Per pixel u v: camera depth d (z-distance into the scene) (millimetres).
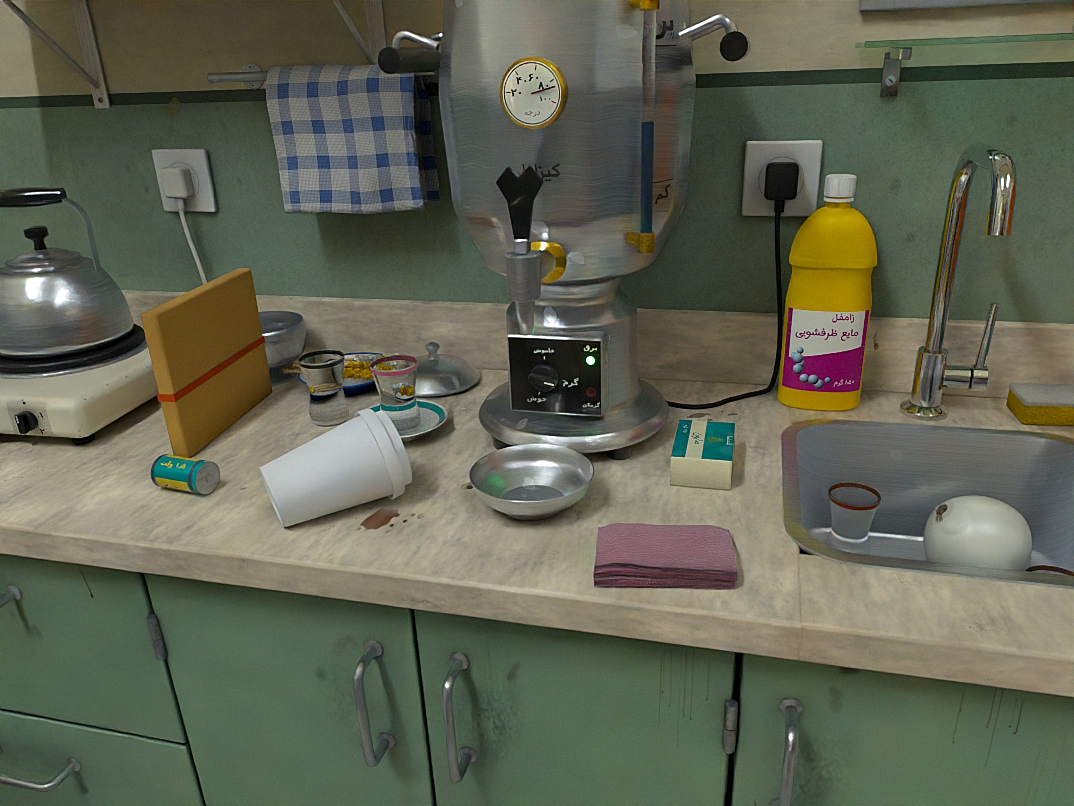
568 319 816
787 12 881
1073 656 556
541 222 729
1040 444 860
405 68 783
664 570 639
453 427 943
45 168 1190
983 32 844
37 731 931
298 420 979
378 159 982
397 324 1124
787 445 863
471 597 664
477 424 949
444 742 773
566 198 719
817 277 893
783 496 764
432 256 1093
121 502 805
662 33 692
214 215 1151
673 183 757
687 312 1021
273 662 789
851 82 892
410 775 803
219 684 821
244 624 779
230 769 870
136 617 813
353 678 717
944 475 897
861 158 918
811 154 919
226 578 725
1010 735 619
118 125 1134
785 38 891
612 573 644
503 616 663
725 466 773
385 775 812
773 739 676
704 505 759
